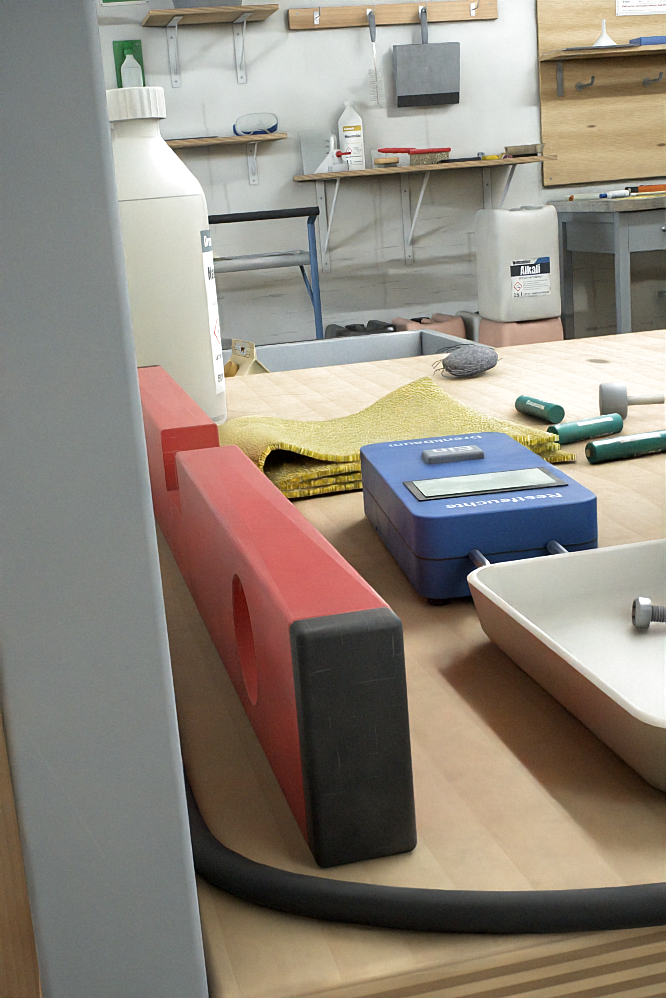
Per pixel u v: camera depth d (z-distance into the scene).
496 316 4.545
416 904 0.239
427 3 4.780
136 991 0.223
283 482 0.580
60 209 0.192
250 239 4.834
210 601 0.396
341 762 0.261
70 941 0.218
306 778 0.264
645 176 5.125
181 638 0.413
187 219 0.736
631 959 0.243
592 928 0.235
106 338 0.198
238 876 0.255
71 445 0.200
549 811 0.283
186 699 0.363
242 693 0.349
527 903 0.236
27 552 0.202
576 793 0.290
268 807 0.295
